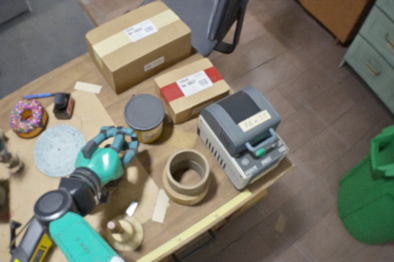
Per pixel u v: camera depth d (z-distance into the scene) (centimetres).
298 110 188.7
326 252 149.5
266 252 149.0
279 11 230.0
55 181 72.1
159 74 88.3
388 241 139.7
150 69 84.6
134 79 83.5
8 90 183.2
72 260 38.3
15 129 73.0
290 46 213.1
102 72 84.5
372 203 126.5
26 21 212.4
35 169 73.0
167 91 78.8
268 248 150.0
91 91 84.3
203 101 78.3
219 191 73.9
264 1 234.2
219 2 107.5
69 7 220.1
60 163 73.6
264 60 205.1
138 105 73.5
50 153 74.6
